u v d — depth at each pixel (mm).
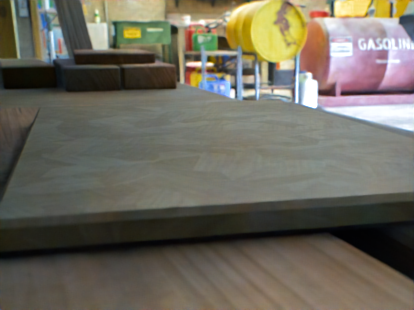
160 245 211
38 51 5885
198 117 442
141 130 382
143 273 186
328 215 220
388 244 229
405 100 7138
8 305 165
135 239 207
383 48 6786
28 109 621
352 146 322
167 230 208
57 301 167
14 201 218
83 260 198
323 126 394
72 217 201
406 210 227
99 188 236
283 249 206
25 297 170
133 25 8299
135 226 205
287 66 9162
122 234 205
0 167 341
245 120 425
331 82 6832
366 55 6749
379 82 7003
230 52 6310
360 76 6862
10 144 416
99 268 191
